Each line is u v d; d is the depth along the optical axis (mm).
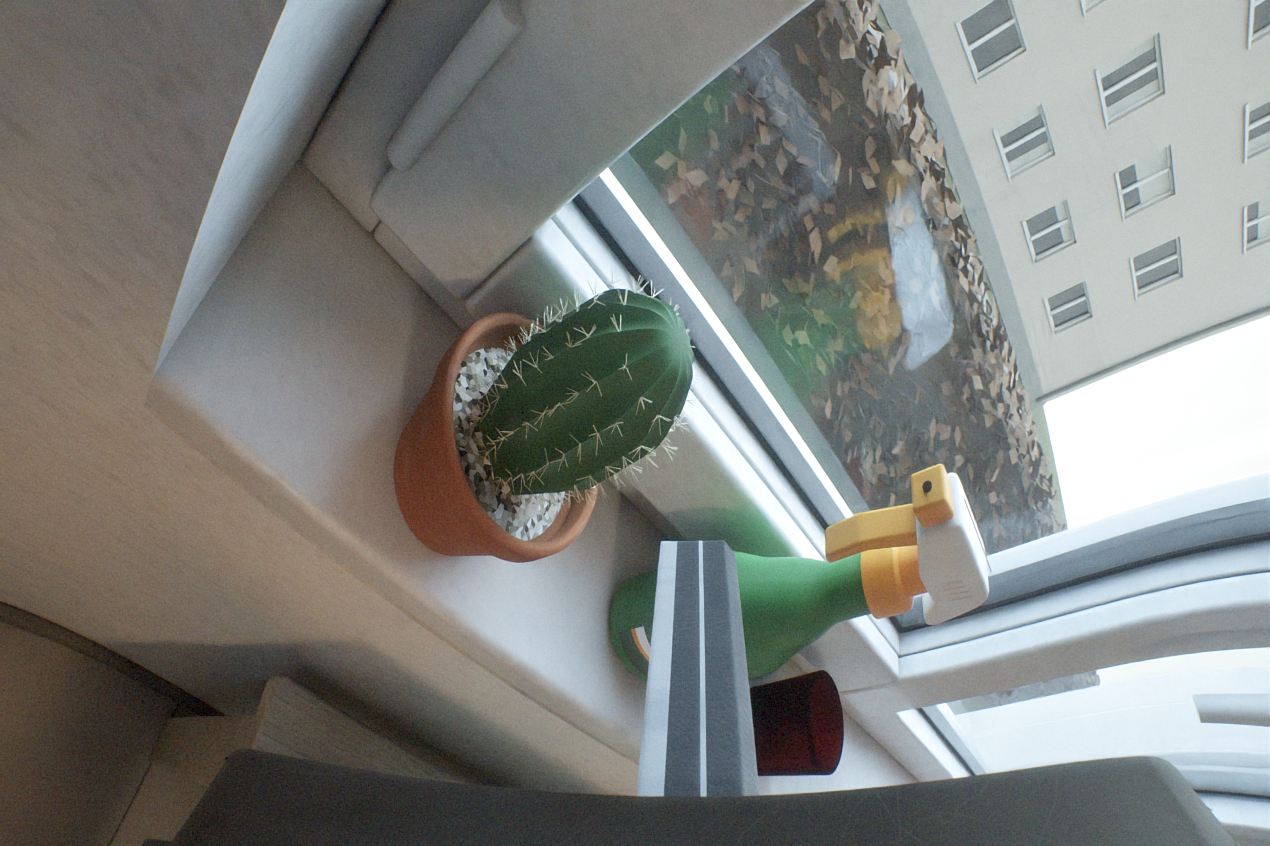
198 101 124
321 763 51
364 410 290
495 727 428
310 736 433
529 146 235
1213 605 342
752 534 380
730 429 357
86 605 595
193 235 155
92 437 269
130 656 780
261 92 131
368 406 292
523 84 218
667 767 65
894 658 486
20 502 378
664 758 66
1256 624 339
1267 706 322
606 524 405
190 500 289
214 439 235
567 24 200
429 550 301
